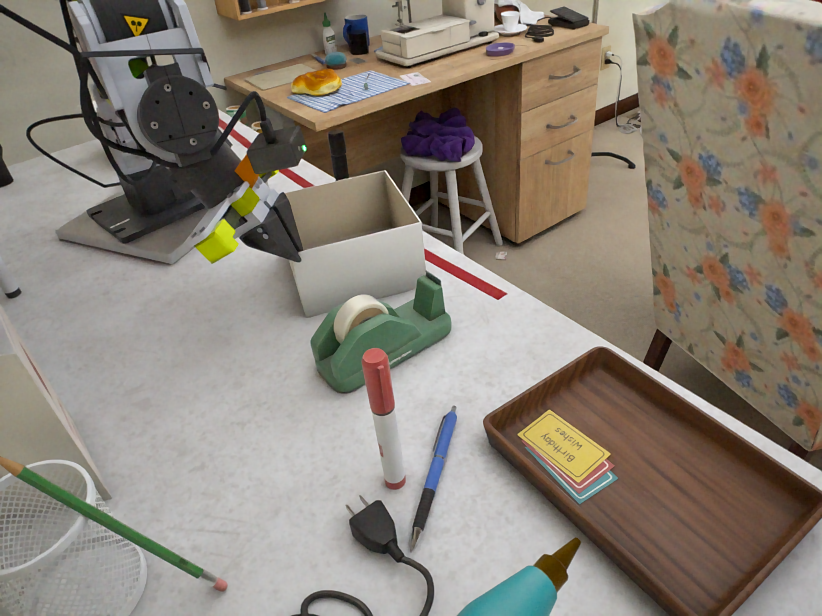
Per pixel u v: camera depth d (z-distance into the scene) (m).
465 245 2.423
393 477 0.463
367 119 2.147
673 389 0.534
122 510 0.474
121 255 0.787
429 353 0.595
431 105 2.301
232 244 0.510
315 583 0.416
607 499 0.444
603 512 0.436
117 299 0.707
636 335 1.931
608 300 2.082
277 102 1.681
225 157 0.534
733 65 0.965
